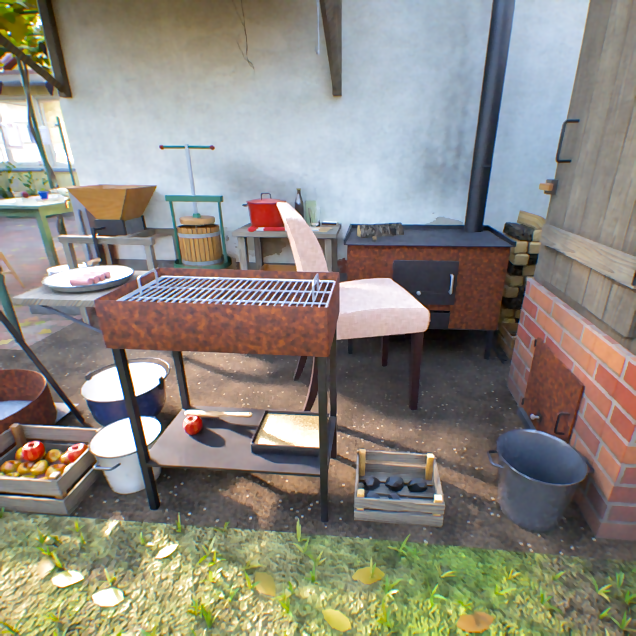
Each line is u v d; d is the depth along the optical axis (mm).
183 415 1587
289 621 1080
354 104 2680
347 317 1726
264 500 1456
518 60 2507
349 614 1096
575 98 1537
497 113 2327
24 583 1178
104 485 1529
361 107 2683
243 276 1416
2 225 7310
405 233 2559
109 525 1363
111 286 1229
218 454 1377
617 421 1219
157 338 1135
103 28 2648
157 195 3036
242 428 1508
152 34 2635
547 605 1118
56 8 2628
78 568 1222
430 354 2537
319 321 1068
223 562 1236
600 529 1300
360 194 2895
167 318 1107
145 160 2946
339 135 2760
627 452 1179
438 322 2383
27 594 1148
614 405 1236
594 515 1325
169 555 1259
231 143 2845
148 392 1736
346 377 2269
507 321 2775
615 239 1249
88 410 1982
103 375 1894
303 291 1286
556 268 1634
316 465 1325
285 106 2723
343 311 1735
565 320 1560
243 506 1432
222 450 1396
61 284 1251
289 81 2664
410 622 1077
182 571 1211
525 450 1475
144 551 1273
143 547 1286
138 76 2738
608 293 1274
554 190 1676
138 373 1980
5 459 1583
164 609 1110
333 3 2433
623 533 1298
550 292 1737
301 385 2190
